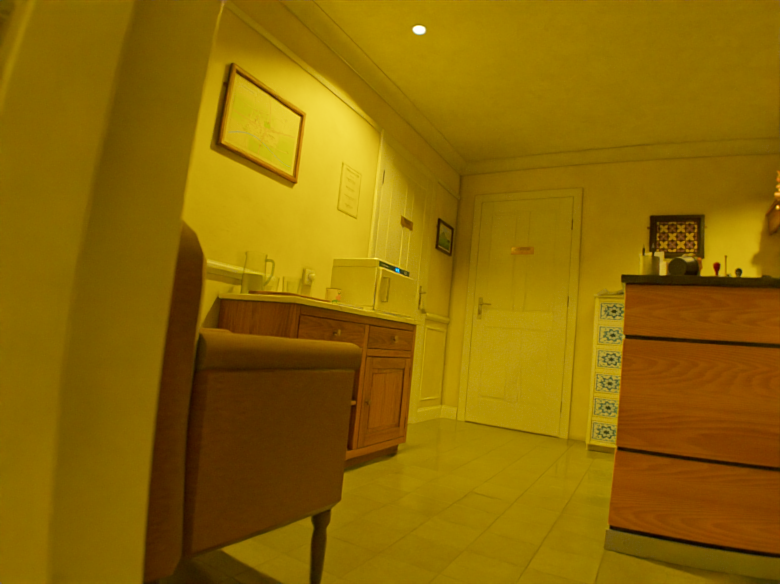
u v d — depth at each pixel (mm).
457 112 3442
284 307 1849
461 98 3237
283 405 971
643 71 2644
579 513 1861
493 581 1235
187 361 774
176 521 756
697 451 1410
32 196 364
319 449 1074
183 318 765
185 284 767
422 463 2488
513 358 3958
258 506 916
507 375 3969
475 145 3976
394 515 1686
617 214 3706
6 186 345
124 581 484
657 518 1437
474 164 4337
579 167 3907
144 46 488
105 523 468
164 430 738
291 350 986
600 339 3283
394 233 3358
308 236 2549
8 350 352
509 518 1754
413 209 3604
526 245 4034
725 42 2249
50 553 415
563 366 3748
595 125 3387
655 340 1531
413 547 1423
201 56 556
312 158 2554
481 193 4323
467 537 1538
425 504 1839
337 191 2764
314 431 1058
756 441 1329
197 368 811
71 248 395
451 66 2865
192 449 796
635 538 1455
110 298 474
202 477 802
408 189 3516
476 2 2270
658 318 1525
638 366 1537
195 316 785
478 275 4215
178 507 761
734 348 1399
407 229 3525
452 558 1366
